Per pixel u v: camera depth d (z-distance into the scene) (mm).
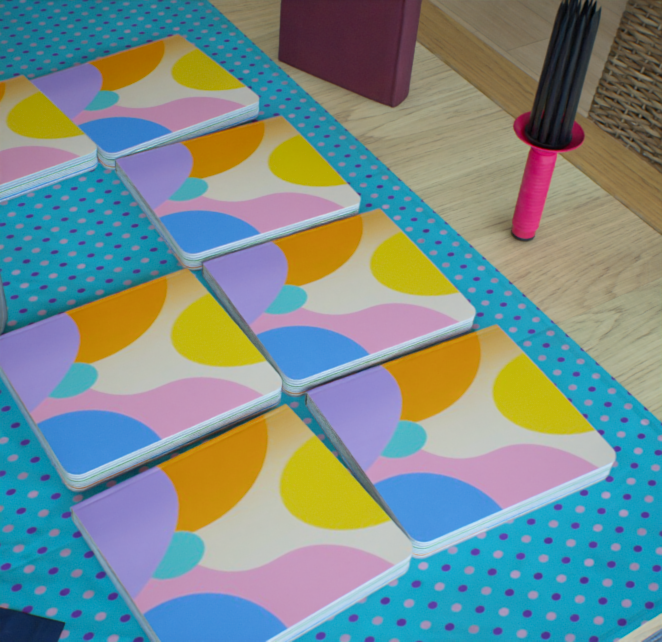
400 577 745
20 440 806
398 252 955
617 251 1008
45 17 1232
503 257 991
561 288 967
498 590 742
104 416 802
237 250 958
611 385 885
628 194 1071
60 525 756
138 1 1270
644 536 782
